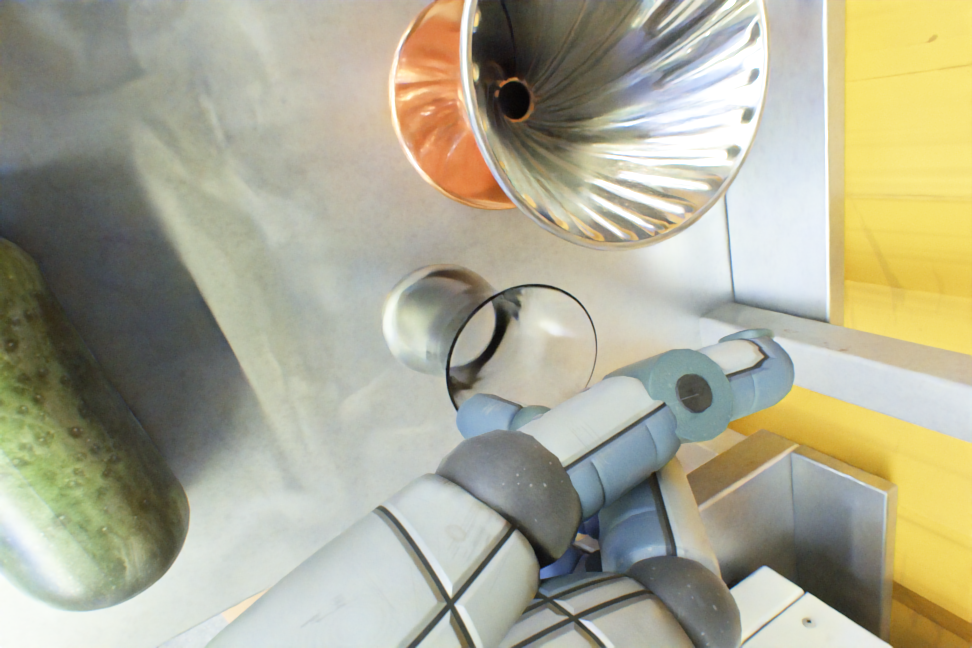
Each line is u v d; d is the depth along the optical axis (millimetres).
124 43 180
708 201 199
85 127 181
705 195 200
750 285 334
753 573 371
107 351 202
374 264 238
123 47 180
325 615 61
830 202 273
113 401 182
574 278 289
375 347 249
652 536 84
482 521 70
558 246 279
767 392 100
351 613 60
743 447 386
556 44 213
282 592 66
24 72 171
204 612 246
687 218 197
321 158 217
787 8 249
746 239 322
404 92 220
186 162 197
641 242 188
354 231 231
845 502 351
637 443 85
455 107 231
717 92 201
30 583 168
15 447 154
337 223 226
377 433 261
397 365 256
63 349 167
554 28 205
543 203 178
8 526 159
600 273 296
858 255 322
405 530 69
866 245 311
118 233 193
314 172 217
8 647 213
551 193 191
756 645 327
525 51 213
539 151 219
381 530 70
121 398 191
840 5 239
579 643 64
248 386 228
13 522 159
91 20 175
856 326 357
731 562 377
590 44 211
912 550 351
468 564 66
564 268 284
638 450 85
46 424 159
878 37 250
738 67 196
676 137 209
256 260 216
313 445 248
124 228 194
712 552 84
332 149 218
